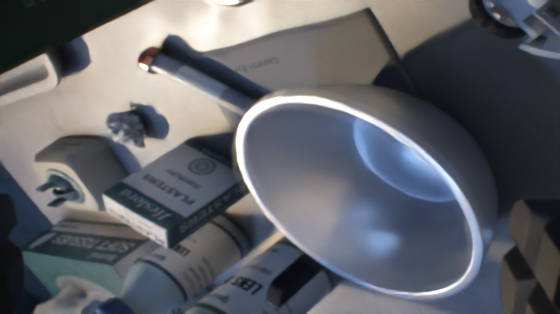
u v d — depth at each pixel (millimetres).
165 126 665
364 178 525
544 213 88
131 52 622
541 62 391
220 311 574
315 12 466
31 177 945
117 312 634
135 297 647
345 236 522
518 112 420
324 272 615
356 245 518
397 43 442
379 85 472
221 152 636
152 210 589
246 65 540
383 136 486
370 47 456
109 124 671
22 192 3395
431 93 451
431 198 503
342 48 471
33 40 273
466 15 401
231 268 765
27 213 3538
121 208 596
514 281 94
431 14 414
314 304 617
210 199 598
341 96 413
